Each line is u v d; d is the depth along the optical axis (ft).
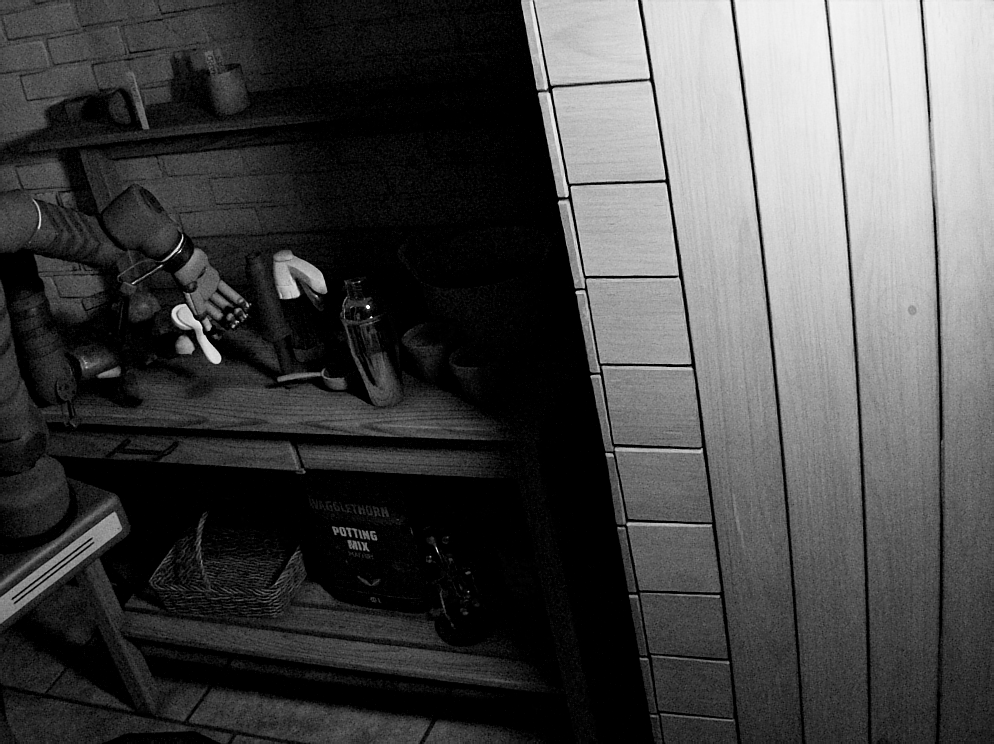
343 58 8.282
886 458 5.176
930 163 4.480
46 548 5.926
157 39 8.685
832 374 5.063
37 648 10.701
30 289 6.621
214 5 8.394
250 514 10.400
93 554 6.151
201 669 10.084
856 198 4.652
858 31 4.324
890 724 5.918
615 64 4.712
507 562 8.329
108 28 8.780
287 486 10.514
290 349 8.227
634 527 5.825
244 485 10.699
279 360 7.659
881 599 5.556
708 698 6.238
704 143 4.748
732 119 4.661
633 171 4.915
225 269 9.273
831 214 4.715
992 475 5.038
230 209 9.242
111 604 9.217
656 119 4.781
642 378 5.397
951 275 4.665
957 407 4.938
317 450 7.597
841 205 4.685
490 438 6.922
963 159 4.421
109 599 9.196
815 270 4.857
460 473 7.301
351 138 8.572
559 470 9.450
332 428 7.283
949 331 4.784
